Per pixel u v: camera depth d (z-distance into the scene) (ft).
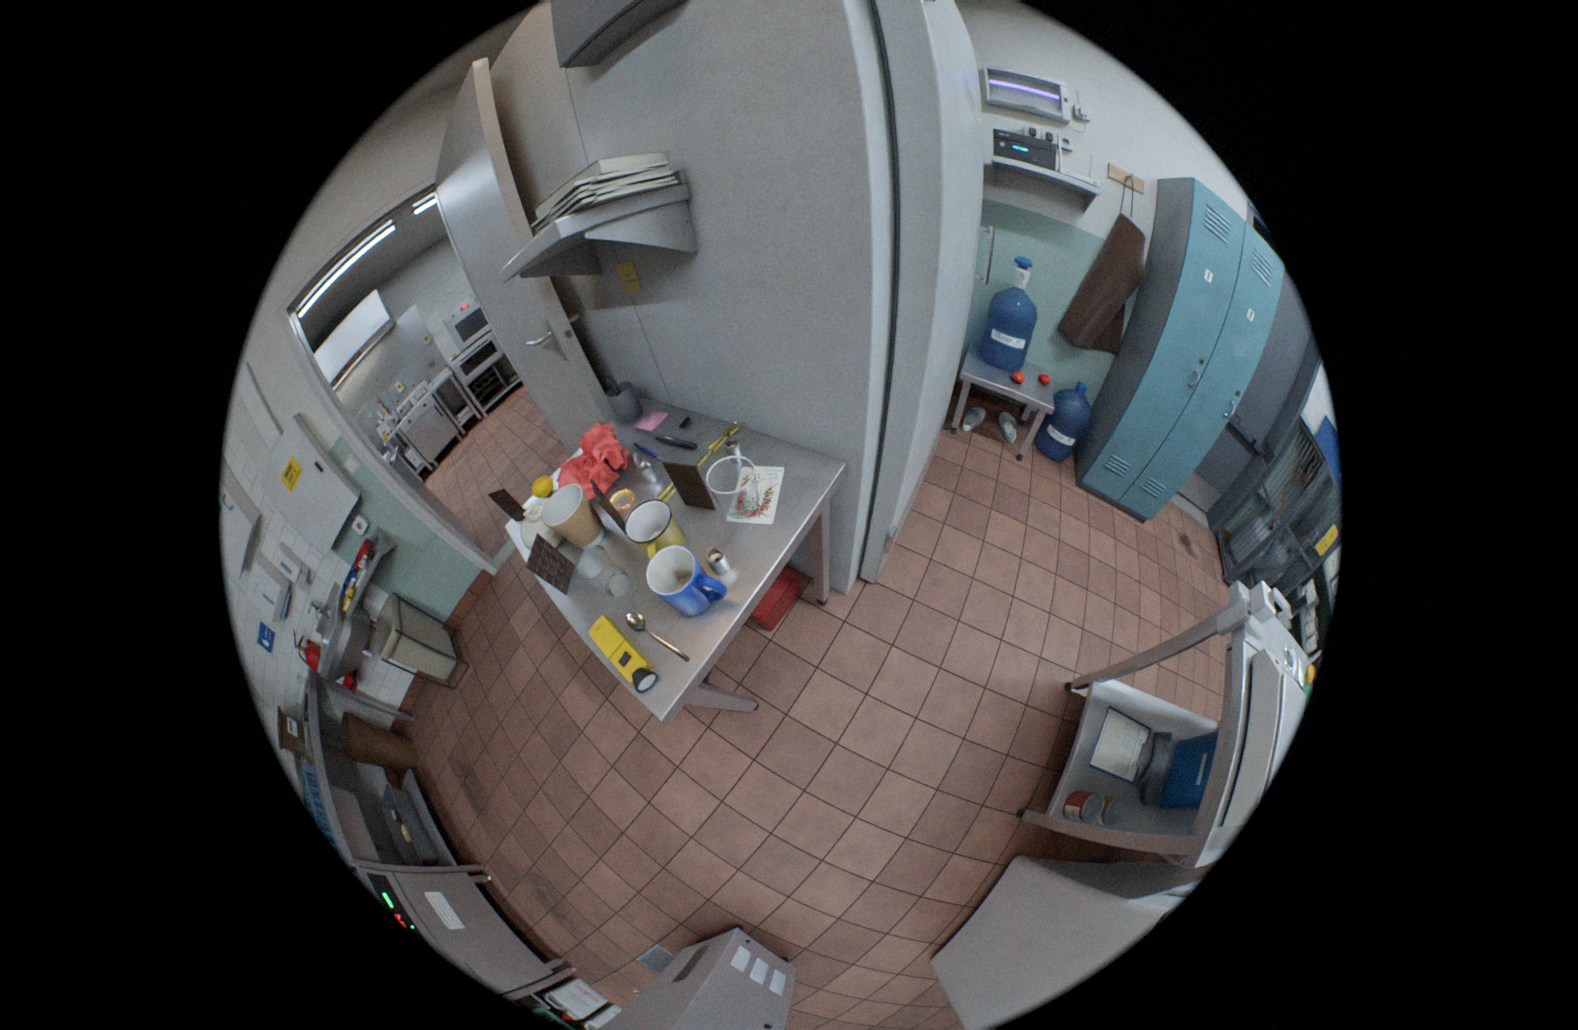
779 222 1.124
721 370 2.187
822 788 2.643
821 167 0.818
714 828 2.408
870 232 0.982
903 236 1.114
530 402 9.506
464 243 1.830
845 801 2.512
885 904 1.548
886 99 0.547
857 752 2.850
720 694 2.055
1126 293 2.202
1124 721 1.686
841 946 1.180
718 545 1.840
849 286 1.241
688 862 2.102
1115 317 2.806
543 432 7.784
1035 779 2.104
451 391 9.324
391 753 1.637
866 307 1.282
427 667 2.869
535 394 4.409
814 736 3.031
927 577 3.997
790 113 0.629
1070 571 3.581
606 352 2.869
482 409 9.666
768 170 0.910
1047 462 4.854
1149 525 3.585
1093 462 3.856
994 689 2.955
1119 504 3.913
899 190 0.932
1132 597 3.010
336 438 1.398
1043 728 2.469
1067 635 3.068
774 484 2.059
